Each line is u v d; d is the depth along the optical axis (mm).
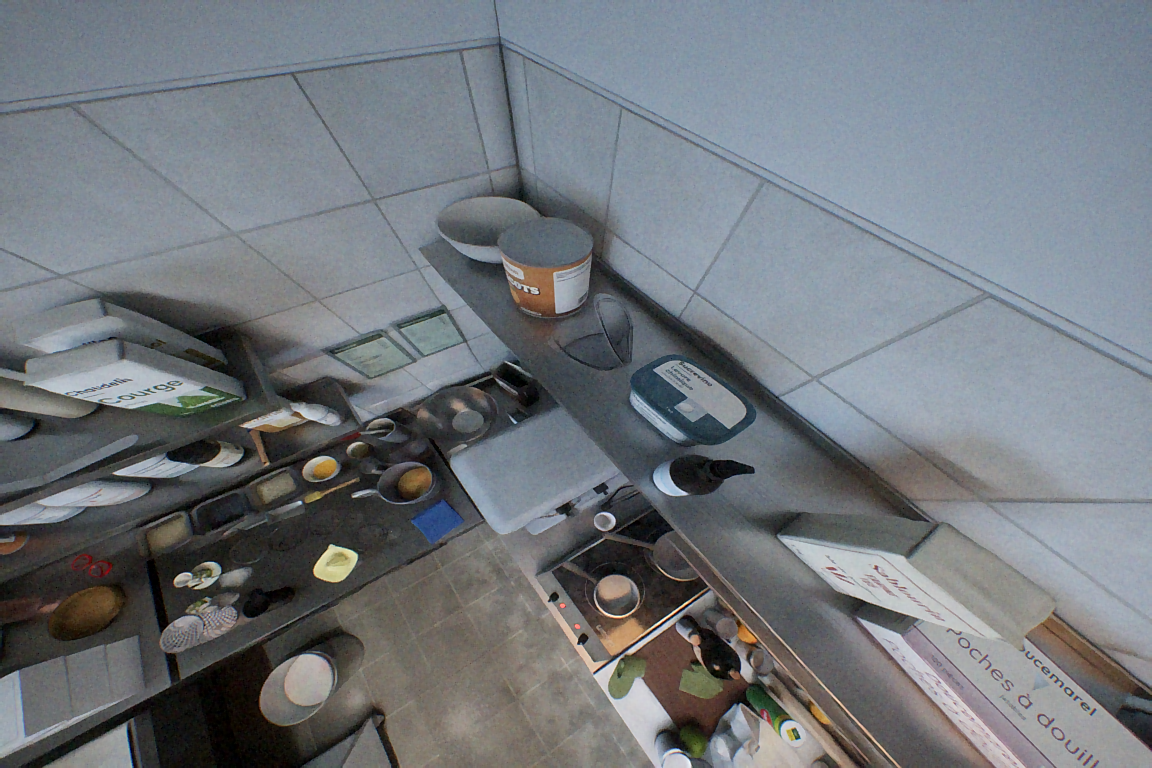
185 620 1008
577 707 1622
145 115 405
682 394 451
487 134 611
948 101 221
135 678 973
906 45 220
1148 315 212
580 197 596
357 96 482
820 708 597
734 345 526
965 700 316
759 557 430
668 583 1067
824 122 276
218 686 1611
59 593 1086
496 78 544
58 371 442
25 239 447
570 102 472
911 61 222
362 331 891
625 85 392
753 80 295
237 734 1541
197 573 1080
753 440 511
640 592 1052
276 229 581
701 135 359
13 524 731
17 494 540
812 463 495
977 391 308
